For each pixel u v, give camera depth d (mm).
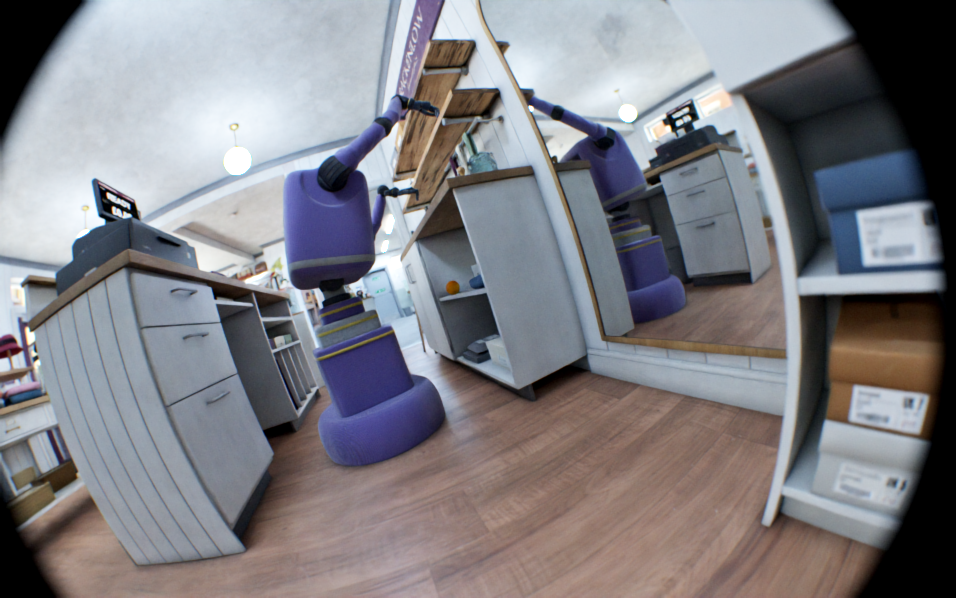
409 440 1050
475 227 1042
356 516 713
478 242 1046
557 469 688
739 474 390
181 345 685
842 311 209
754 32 119
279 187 3748
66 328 405
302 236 978
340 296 1178
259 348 1532
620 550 385
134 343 503
